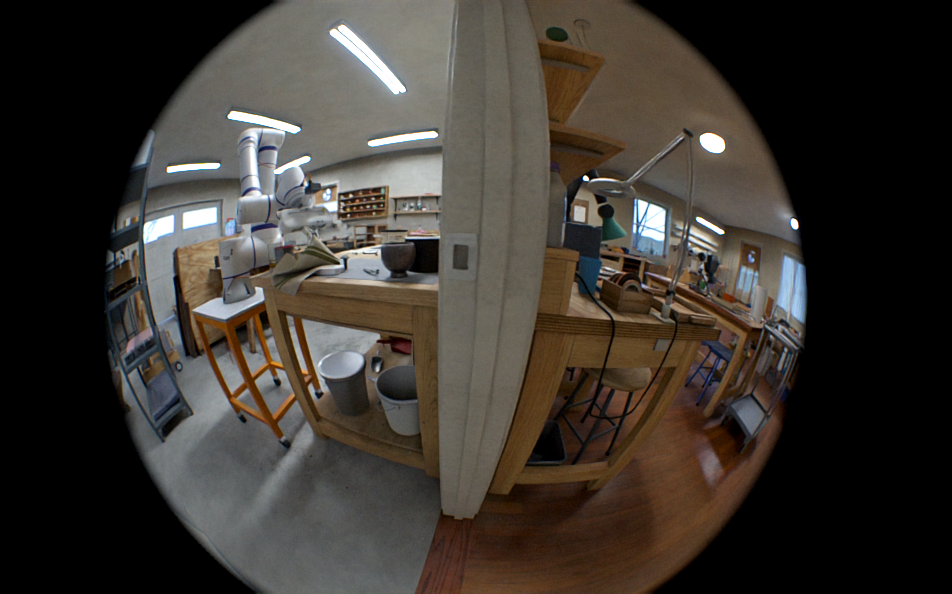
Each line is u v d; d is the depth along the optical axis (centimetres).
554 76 33.5
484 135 22.0
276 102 105.5
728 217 172.8
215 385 90.4
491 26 13.2
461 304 29.7
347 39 56.2
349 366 86.5
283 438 71.8
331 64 84.2
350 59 85.7
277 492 47.9
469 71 18.6
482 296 27.6
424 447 68.8
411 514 57.8
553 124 29.7
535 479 60.8
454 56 17.7
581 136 29.4
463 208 25.7
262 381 114.5
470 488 46.5
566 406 87.9
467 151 23.2
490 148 21.6
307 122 176.8
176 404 43.2
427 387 58.1
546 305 39.8
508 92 18.3
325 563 25.3
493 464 40.5
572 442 91.2
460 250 29.4
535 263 26.2
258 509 33.8
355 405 87.3
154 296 107.0
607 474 55.8
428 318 51.1
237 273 64.1
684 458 51.8
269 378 119.8
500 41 14.6
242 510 27.4
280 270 54.2
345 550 34.9
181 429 37.5
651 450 69.5
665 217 294.9
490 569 33.9
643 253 320.4
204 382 86.5
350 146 300.6
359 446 79.4
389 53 89.8
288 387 116.9
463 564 36.7
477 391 32.5
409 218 394.8
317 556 27.0
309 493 55.0
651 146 145.6
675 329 32.6
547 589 19.5
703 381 104.8
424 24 58.6
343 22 36.6
